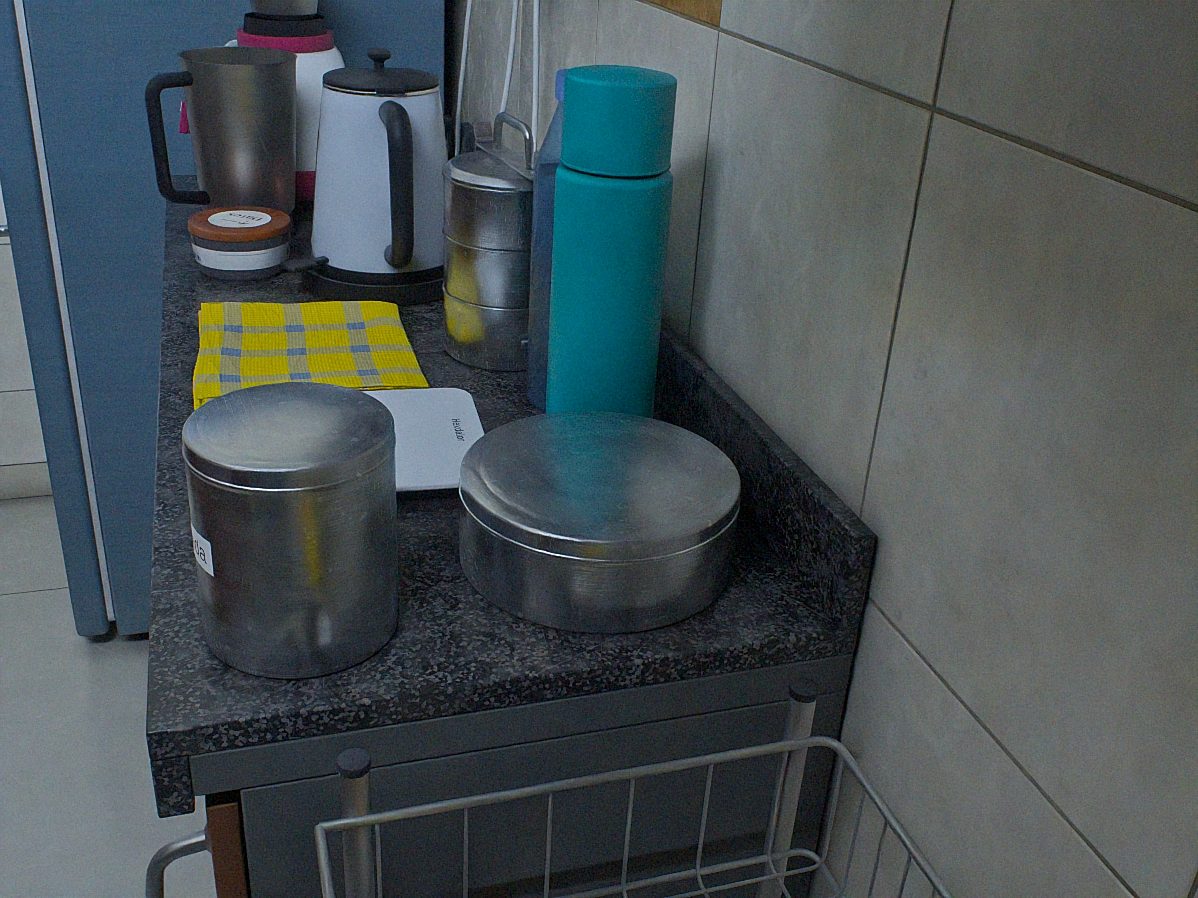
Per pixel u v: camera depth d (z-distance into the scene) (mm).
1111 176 515
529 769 720
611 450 797
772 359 850
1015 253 580
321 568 645
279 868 695
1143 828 528
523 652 709
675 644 725
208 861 1596
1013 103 571
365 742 673
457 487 859
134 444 1830
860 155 711
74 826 1637
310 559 640
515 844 745
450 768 701
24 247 1653
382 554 676
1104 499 535
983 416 616
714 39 897
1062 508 563
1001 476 606
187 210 1492
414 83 1171
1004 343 594
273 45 1438
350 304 1180
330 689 668
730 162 889
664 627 741
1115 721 540
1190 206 474
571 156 828
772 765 785
